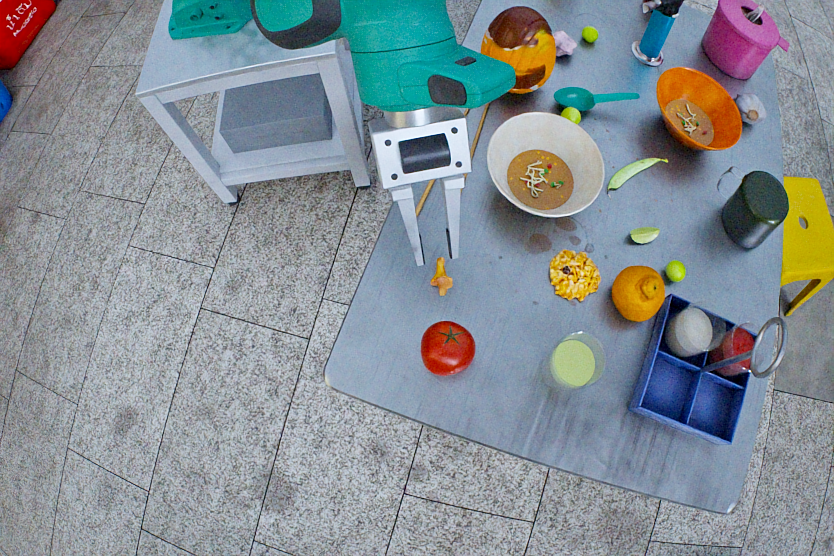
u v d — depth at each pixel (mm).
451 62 361
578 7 771
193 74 805
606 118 699
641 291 552
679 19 756
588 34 724
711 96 651
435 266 654
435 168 433
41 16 1653
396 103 381
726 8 620
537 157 667
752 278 609
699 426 559
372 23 348
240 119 1074
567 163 659
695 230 638
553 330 618
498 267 647
